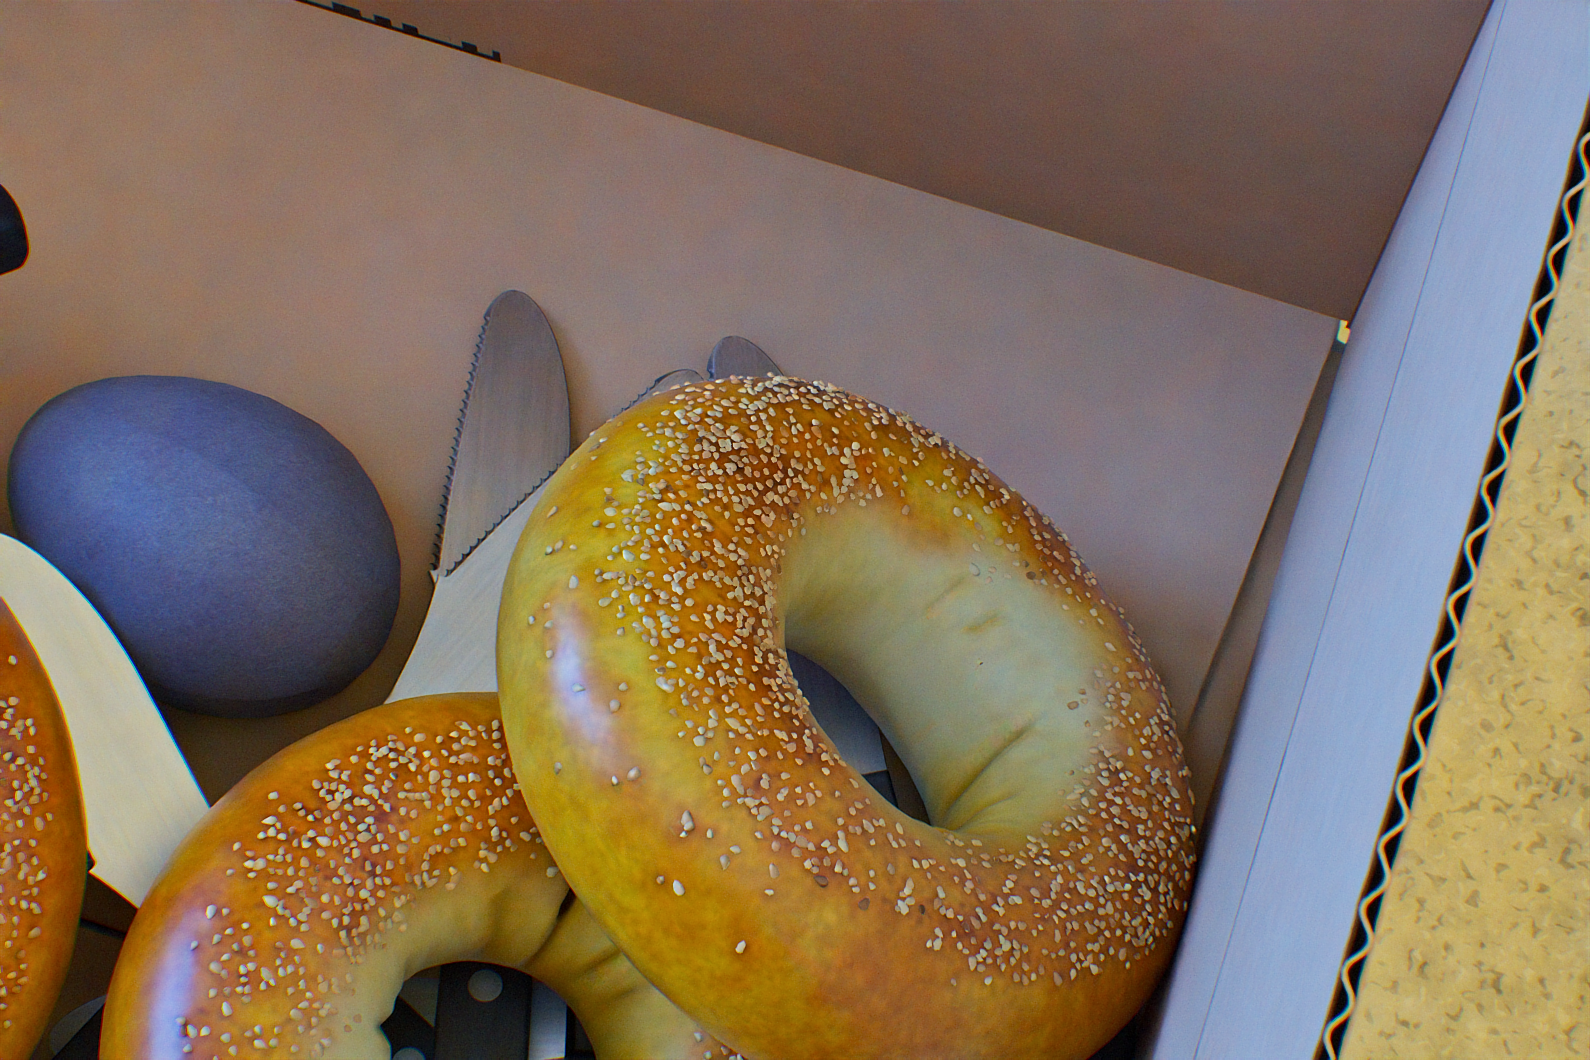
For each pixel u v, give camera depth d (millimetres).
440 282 753
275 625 681
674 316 752
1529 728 737
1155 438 746
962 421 747
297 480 685
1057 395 749
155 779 680
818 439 672
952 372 750
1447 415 443
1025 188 743
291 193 758
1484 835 731
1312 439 751
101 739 679
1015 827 656
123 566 680
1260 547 744
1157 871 664
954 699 684
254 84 765
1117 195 732
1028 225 759
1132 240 751
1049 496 742
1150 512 742
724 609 631
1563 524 750
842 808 621
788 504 659
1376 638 445
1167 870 667
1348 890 378
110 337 748
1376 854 367
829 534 669
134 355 747
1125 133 705
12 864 628
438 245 755
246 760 724
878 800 630
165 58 766
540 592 633
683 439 654
